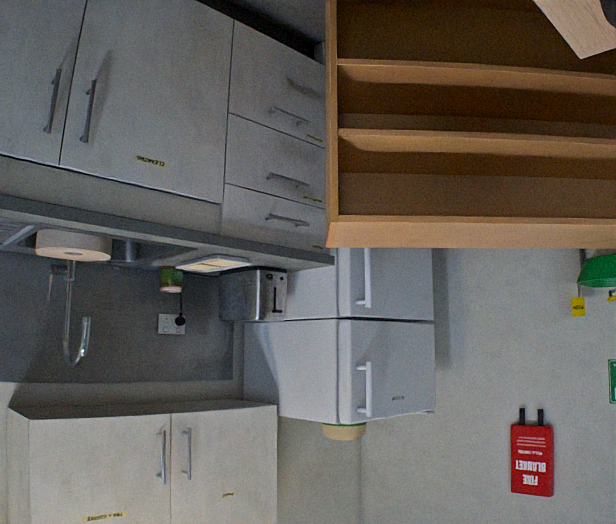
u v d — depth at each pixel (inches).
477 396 87.48
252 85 65.39
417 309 81.50
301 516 89.71
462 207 57.67
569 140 48.96
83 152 48.08
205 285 82.32
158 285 76.27
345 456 100.10
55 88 44.96
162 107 55.28
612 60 62.94
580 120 60.47
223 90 61.83
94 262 68.85
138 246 66.95
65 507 51.00
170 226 53.20
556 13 25.70
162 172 54.31
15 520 52.49
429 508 90.26
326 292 73.26
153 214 53.65
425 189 58.69
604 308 74.51
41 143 45.10
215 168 59.47
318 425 96.12
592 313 75.73
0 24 42.97
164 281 70.71
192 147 57.52
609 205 59.11
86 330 56.33
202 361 79.83
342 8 63.18
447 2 63.19
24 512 49.77
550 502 75.07
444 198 58.55
